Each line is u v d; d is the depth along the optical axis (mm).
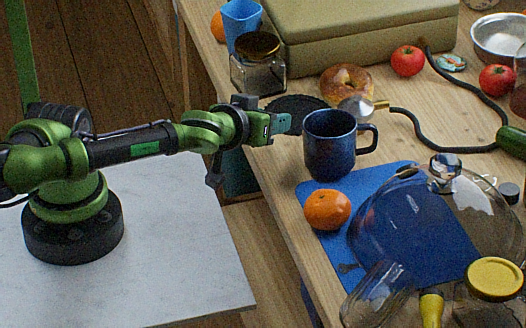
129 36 3944
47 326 1915
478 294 1573
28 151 1645
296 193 1877
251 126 1838
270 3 2130
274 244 2831
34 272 2013
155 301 1951
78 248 2001
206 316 1928
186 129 1739
